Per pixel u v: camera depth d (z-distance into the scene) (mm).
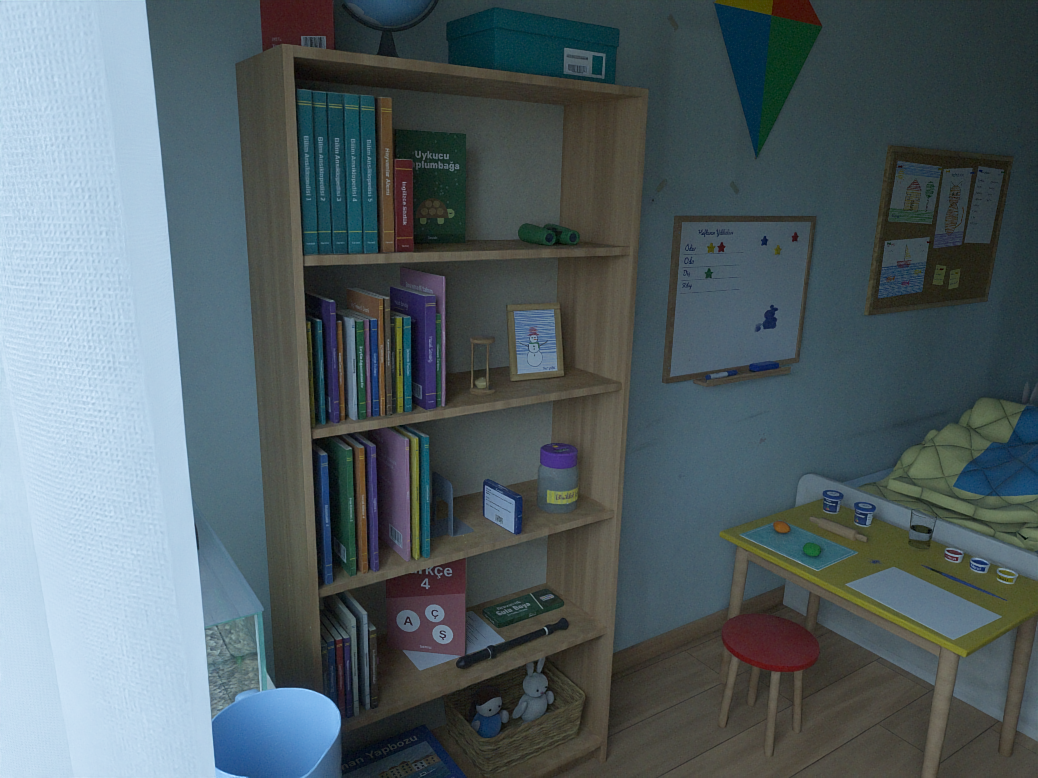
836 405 2904
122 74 312
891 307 2936
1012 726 2167
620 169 1765
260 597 1777
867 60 2547
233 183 1541
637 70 2033
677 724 2290
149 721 162
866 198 2715
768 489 2784
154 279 223
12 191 139
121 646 159
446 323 1861
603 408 1923
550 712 2013
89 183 132
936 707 1890
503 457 2050
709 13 2126
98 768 173
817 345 2751
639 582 2506
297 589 1571
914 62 2690
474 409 1630
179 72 1444
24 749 299
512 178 1871
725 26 2152
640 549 2472
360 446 1520
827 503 2525
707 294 2358
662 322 2295
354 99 1351
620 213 1783
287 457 1513
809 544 2226
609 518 1958
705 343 2404
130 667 160
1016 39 3021
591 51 1638
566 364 2024
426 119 1714
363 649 1640
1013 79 3075
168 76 1435
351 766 1916
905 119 2737
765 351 2577
